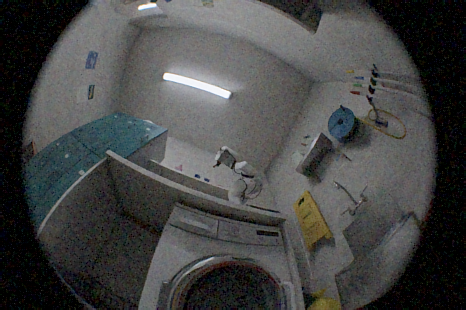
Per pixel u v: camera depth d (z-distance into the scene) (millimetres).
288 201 1386
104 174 422
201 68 1508
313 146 1007
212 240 411
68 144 336
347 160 741
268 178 2121
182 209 476
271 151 2162
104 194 432
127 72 1389
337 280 182
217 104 1797
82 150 424
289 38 746
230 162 996
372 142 487
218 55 1403
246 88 1659
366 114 550
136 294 238
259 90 1663
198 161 1791
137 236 602
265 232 529
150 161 1036
